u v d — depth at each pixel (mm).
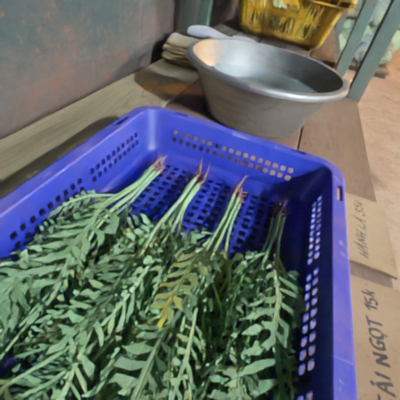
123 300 230
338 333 211
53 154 427
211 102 573
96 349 232
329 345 206
